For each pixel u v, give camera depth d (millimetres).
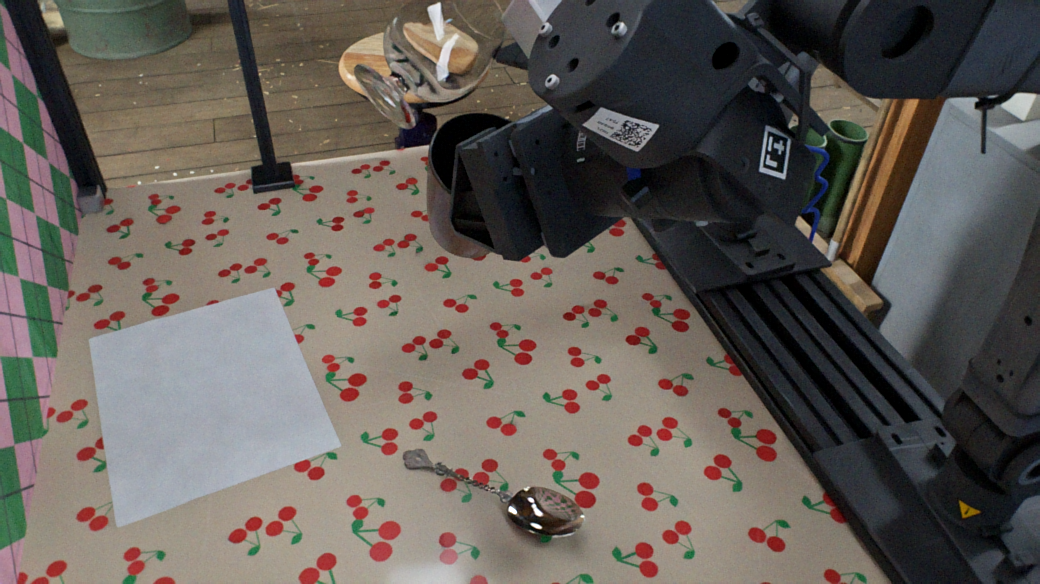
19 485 746
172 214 1128
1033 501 733
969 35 340
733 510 774
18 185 891
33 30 987
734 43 337
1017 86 362
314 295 1002
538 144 408
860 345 894
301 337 944
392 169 1229
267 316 970
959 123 1779
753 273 962
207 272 1032
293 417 851
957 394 645
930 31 333
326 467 803
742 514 770
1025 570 669
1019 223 1674
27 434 787
